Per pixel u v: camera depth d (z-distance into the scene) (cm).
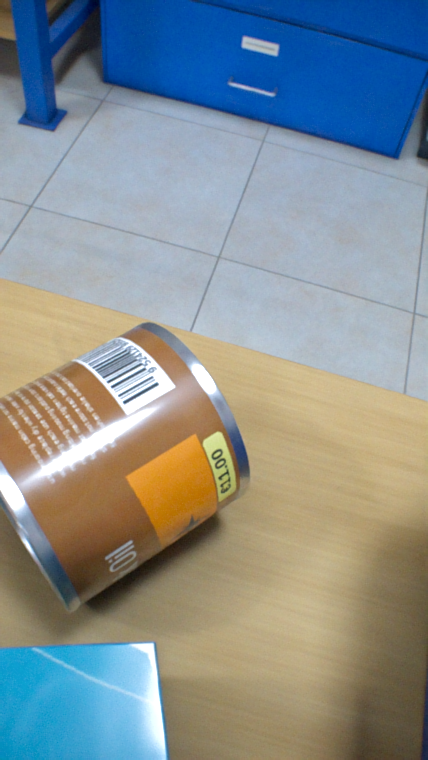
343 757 28.8
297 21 140.4
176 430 26.3
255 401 38.7
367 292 136.9
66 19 151.2
